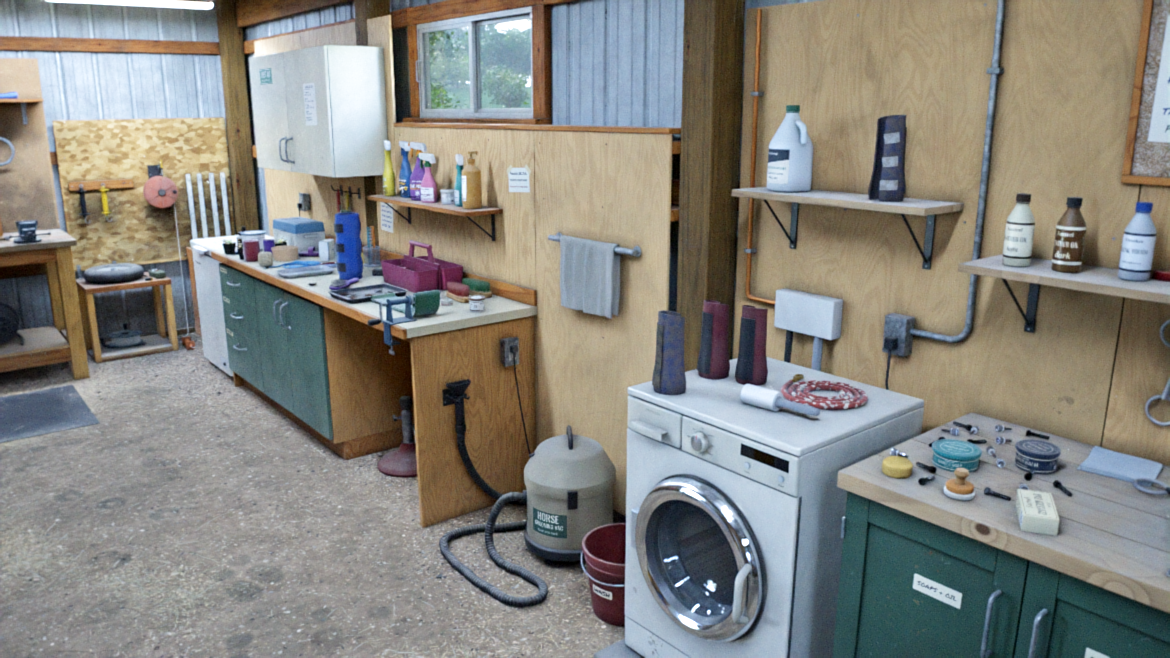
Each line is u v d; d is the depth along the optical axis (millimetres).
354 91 4296
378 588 3072
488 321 3505
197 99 6362
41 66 5674
